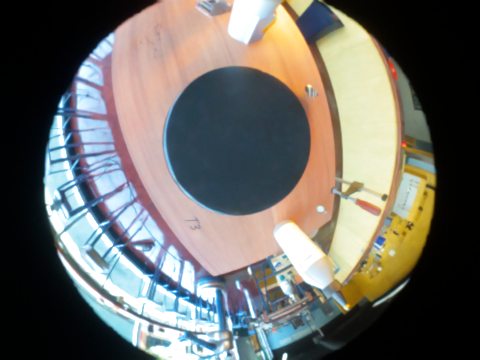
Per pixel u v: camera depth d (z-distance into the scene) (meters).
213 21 0.145
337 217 2.323
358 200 0.280
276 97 0.172
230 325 2.604
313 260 0.211
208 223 0.314
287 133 0.196
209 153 0.178
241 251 0.377
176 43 0.154
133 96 0.174
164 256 1.536
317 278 0.180
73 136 0.626
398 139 0.631
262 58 0.212
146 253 1.447
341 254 2.310
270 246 0.404
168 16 0.100
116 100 0.161
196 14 0.121
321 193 0.387
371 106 0.880
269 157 0.202
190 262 1.681
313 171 0.346
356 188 0.335
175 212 0.282
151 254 1.473
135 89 0.170
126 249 1.284
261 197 0.222
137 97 0.179
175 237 1.475
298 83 0.251
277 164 0.209
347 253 2.074
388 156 0.894
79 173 0.782
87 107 0.619
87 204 0.615
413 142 1.567
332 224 2.349
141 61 0.146
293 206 0.367
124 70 0.139
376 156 1.100
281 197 0.233
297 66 0.233
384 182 1.046
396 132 0.661
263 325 1.404
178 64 0.179
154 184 0.249
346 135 1.537
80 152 0.754
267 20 0.115
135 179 1.130
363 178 1.449
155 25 0.104
